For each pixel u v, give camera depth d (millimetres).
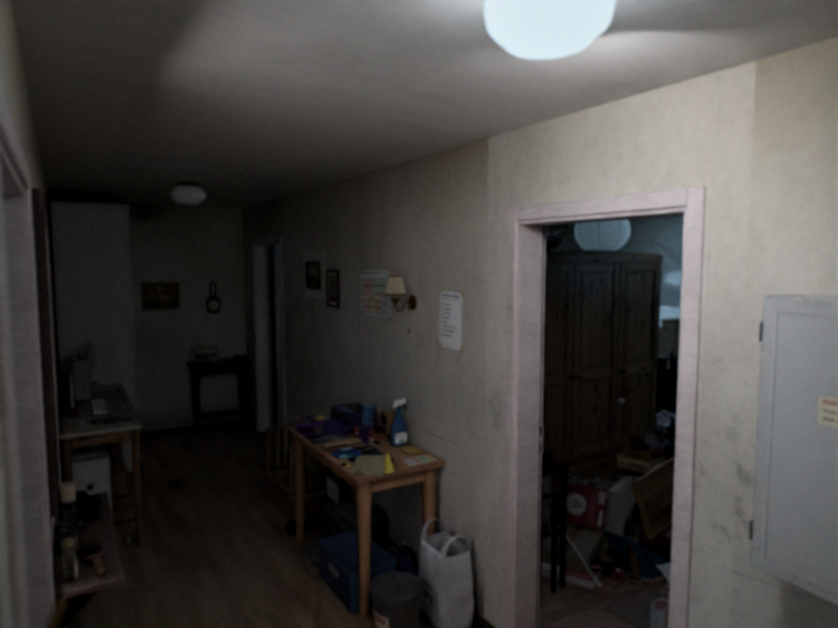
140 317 6115
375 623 2878
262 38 1539
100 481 3755
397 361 3648
